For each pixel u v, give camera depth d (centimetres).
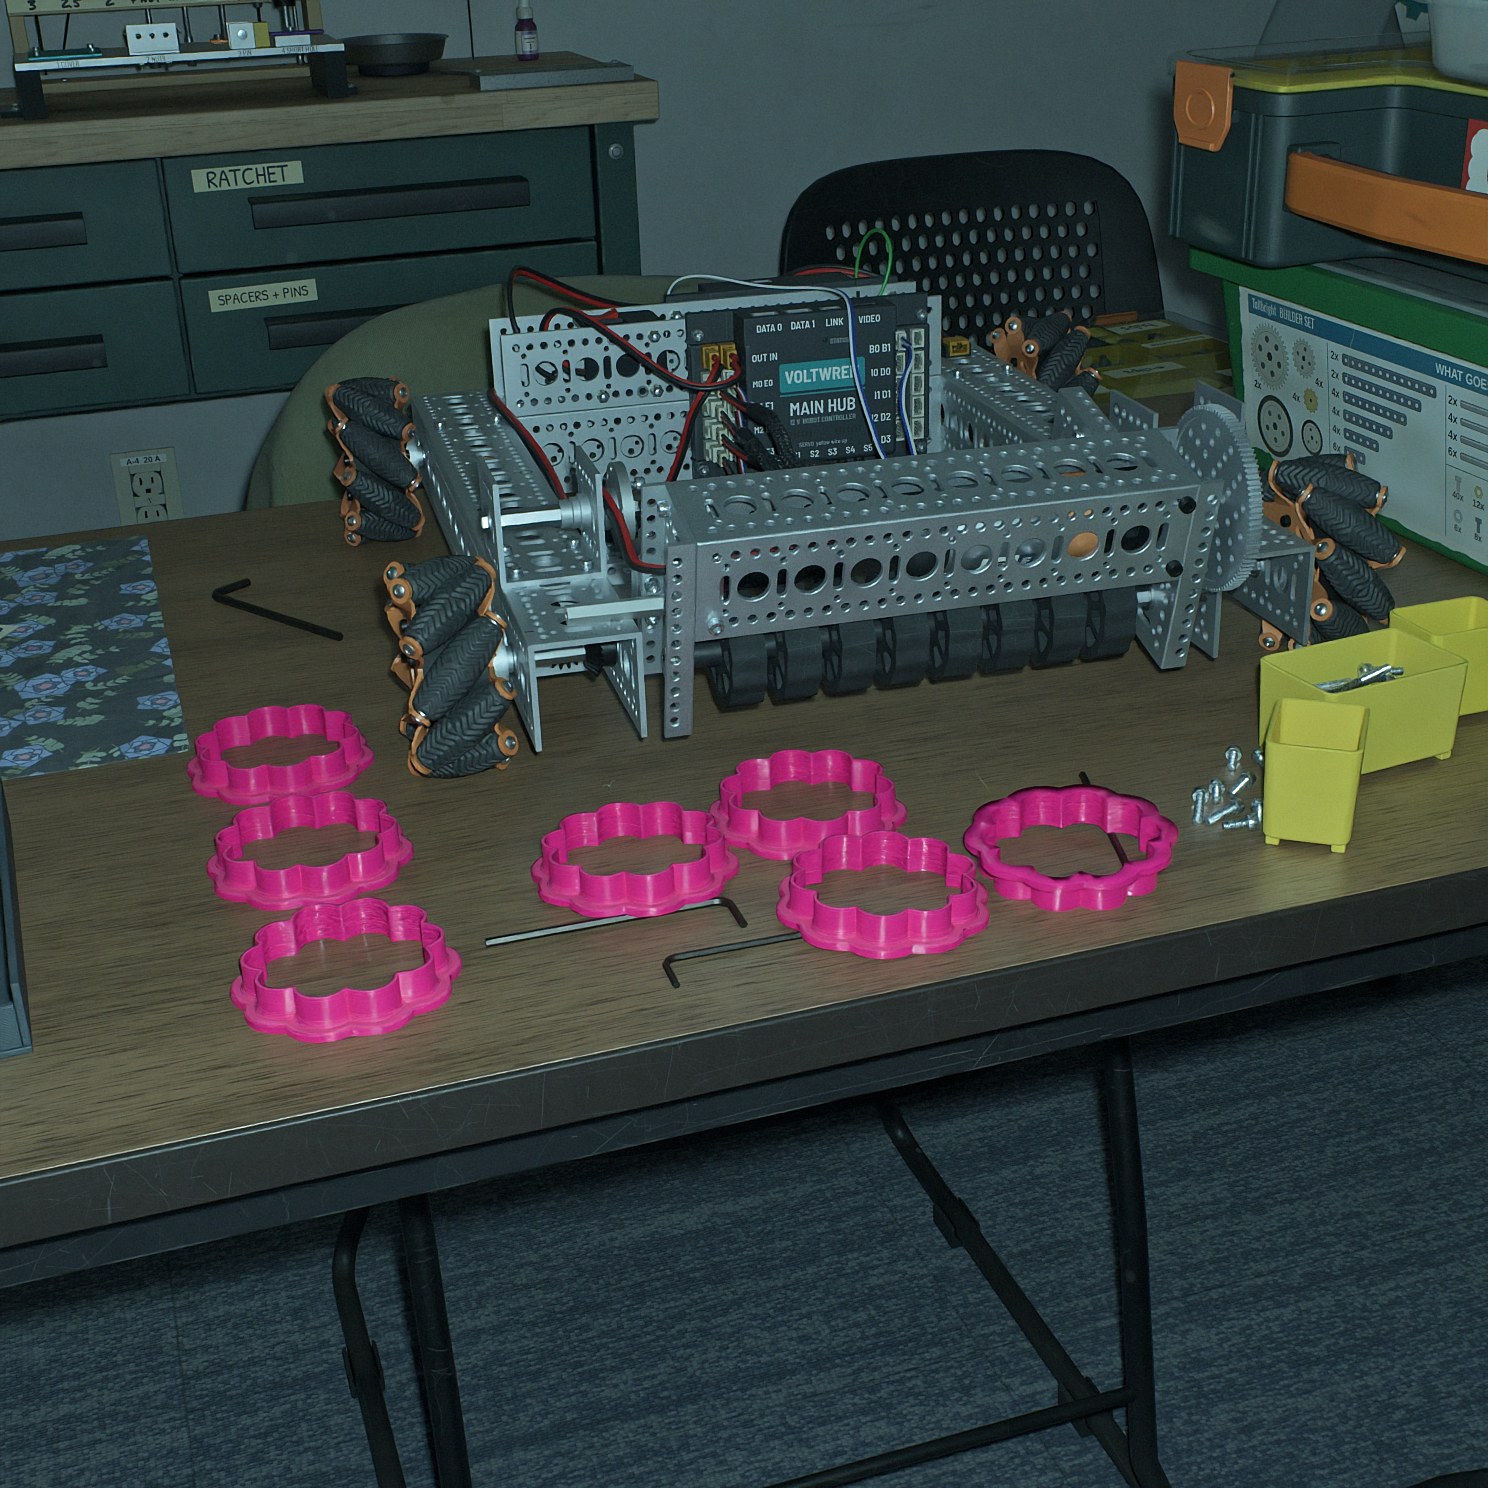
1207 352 208.7
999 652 87.4
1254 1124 188.3
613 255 200.8
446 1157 73.2
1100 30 242.6
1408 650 88.3
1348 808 78.5
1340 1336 161.8
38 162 178.3
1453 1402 154.7
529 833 83.4
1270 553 90.7
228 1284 172.0
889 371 117.7
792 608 82.8
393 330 144.9
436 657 85.2
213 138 182.2
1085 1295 167.2
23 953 75.2
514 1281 171.2
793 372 116.1
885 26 233.9
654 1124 75.7
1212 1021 204.6
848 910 73.5
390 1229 178.1
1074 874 75.6
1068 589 86.1
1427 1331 162.0
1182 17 245.3
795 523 80.9
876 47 234.5
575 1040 68.9
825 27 231.7
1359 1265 169.6
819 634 84.8
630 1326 165.5
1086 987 73.7
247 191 187.4
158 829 84.8
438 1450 121.9
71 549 119.1
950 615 86.1
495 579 91.0
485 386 146.5
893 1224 176.5
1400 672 88.5
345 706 96.3
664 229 234.7
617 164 197.4
